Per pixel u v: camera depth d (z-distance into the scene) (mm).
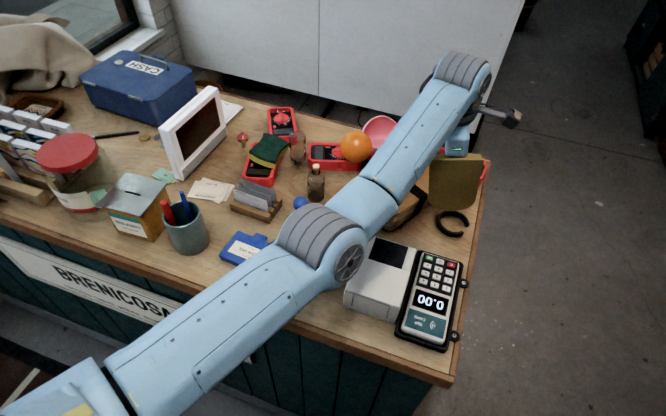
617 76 3172
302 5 1886
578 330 1738
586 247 2039
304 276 485
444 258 827
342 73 2072
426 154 597
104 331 1455
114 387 377
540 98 2918
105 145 1044
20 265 1170
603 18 3883
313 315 759
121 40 2001
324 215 530
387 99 2091
